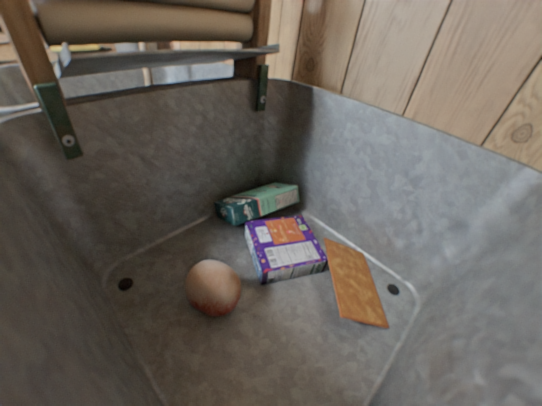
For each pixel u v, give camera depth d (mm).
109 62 243
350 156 438
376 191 427
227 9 334
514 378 127
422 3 305
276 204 513
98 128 294
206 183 490
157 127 355
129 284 388
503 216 286
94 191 332
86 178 314
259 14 353
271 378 306
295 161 542
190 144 415
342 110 413
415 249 410
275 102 494
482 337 184
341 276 402
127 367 234
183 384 289
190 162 435
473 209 319
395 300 415
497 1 251
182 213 483
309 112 464
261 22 364
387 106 411
